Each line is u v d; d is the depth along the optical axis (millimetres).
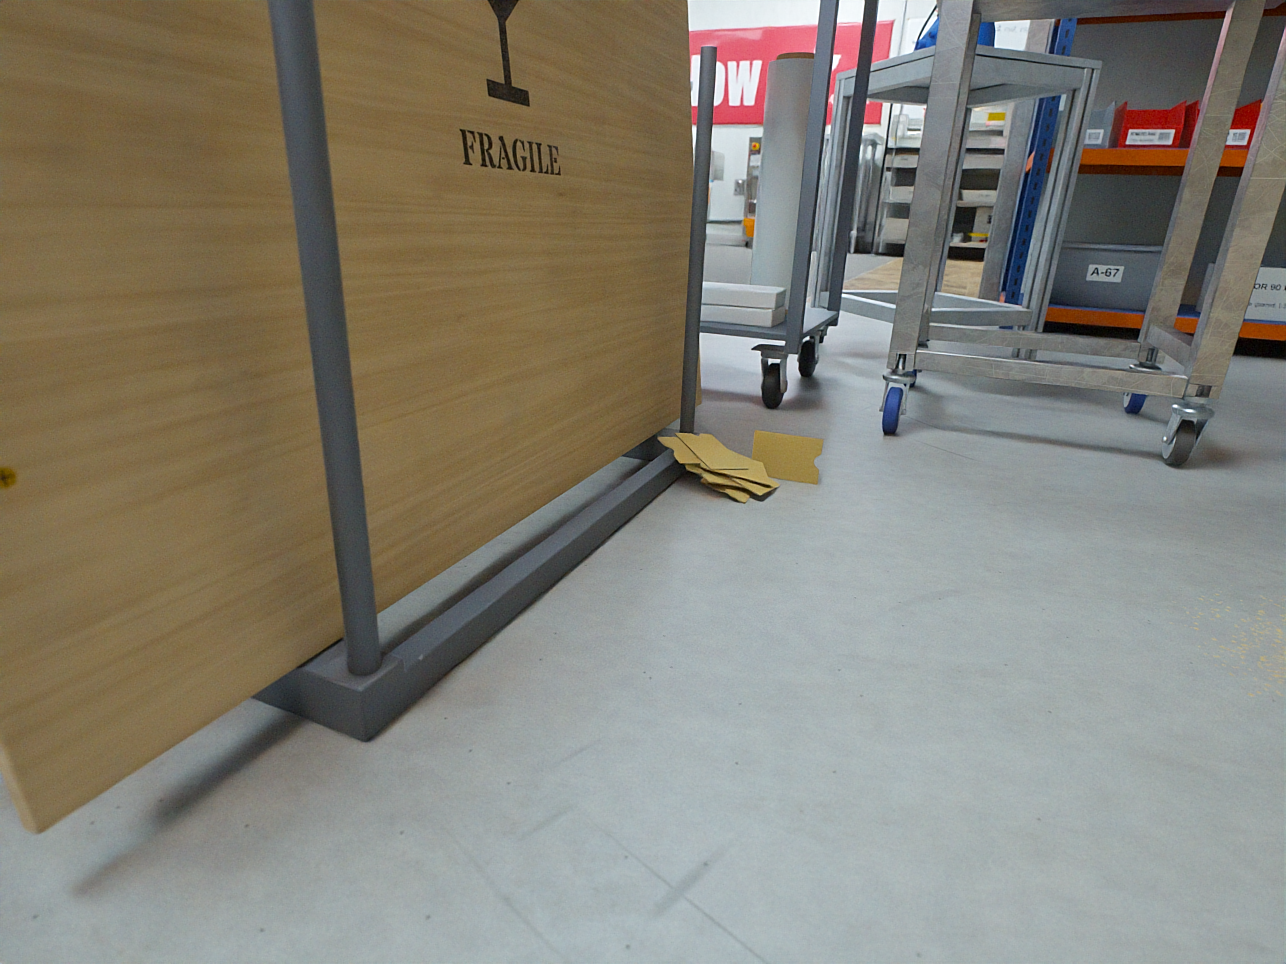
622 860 390
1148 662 588
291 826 402
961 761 471
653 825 413
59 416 335
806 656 577
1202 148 1193
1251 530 858
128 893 360
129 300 359
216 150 395
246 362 420
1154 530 847
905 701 528
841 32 7157
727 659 569
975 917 366
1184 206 1225
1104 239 2462
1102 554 779
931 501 907
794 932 354
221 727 475
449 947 341
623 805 426
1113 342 1328
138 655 376
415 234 539
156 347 373
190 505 396
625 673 547
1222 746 495
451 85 563
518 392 678
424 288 552
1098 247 2156
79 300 339
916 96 1845
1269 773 472
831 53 1056
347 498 425
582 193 760
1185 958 350
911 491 937
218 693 419
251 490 429
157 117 365
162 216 371
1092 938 358
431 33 539
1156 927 365
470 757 458
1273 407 1476
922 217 1080
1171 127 1967
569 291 750
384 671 472
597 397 825
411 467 553
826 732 493
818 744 481
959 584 702
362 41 481
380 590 532
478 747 466
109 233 349
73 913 349
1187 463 1097
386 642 573
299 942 340
